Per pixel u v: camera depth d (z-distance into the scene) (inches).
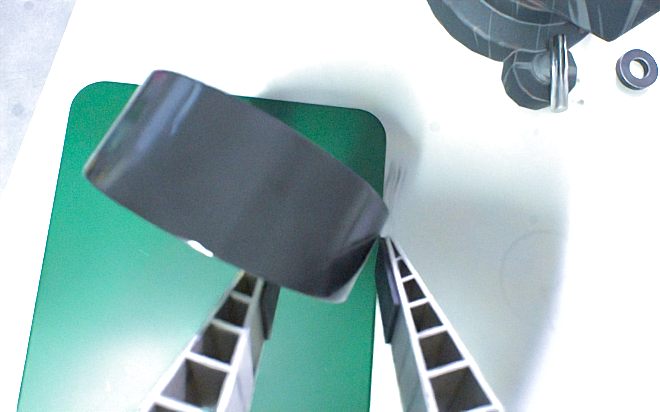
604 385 6.83
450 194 6.97
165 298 6.15
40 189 6.23
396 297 3.44
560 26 6.79
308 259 3.01
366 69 7.10
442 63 7.28
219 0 6.96
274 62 6.92
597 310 6.99
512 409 6.60
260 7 7.02
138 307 6.09
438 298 6.71
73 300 6.00
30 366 5.82
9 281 6.01
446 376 2.70
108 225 6.19
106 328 6.00
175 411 2.29
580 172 7.30
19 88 41.11
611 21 5.89
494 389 6.61
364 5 7.25
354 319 6.43
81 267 6.07
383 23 7.25
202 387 2.85
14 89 41.04
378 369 6.45
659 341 7.05
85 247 6.11
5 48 41.47
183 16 6.85
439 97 7.18
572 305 6.96
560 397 6.72
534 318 6.85
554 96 6.34
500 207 7.04
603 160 7.39
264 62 6.90
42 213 6.18
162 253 6.23
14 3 42.17
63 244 6.08
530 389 6.68
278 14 7.04
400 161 6.94
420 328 3.61
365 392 6.30
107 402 5.87
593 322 6.96
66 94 6.46
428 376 2.60
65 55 6.54
